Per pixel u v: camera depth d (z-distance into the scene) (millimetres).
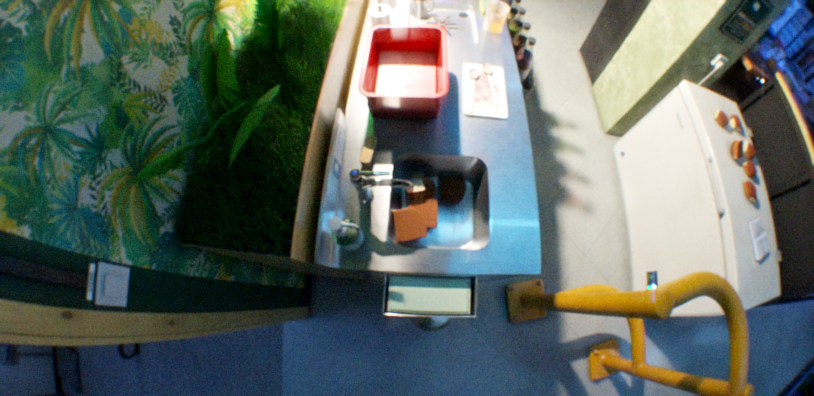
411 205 929
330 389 1411
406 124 924
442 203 958
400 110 876
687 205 1063
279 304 1197
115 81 354
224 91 480
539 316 1481
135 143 442
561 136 1859
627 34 1429
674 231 1154
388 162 885
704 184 941
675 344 1368
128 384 1322
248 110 541
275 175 617
